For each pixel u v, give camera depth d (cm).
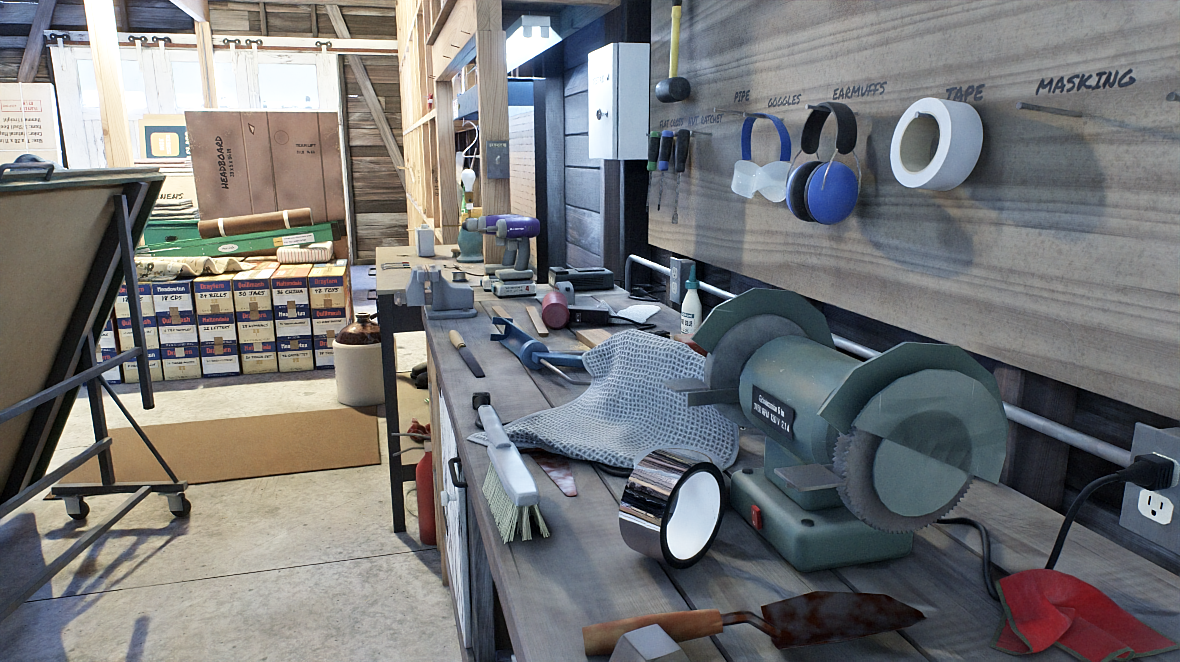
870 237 123.0
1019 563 81.1
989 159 98.2
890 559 82.1
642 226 254.1
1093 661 64.7
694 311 174.2
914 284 113.5
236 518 287.3
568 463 107.2
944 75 104.9
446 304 204.4
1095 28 82.7
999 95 95.9
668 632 65.9
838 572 79.7
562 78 358.6
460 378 148.4
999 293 97.9
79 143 822.6
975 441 70.1
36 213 216.2
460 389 141.6
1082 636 67.5
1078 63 85.0
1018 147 93.6
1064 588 71.4
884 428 67.2
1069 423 101.2
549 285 246.0
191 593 238.5
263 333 470.8
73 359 269.0
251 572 250.4
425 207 593.9
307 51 863.7
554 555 83.2
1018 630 68.5
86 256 254.2
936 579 78.2
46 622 224.1
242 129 527.8
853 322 148.6
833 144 131.4
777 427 82.2
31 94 794.9
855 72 124.1
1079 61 84.8
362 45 876.7
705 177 183.5
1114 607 71.3
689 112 190.3
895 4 113.7
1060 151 87.9
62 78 806.0
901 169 104.4
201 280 455.6
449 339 179.3
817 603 71.0
